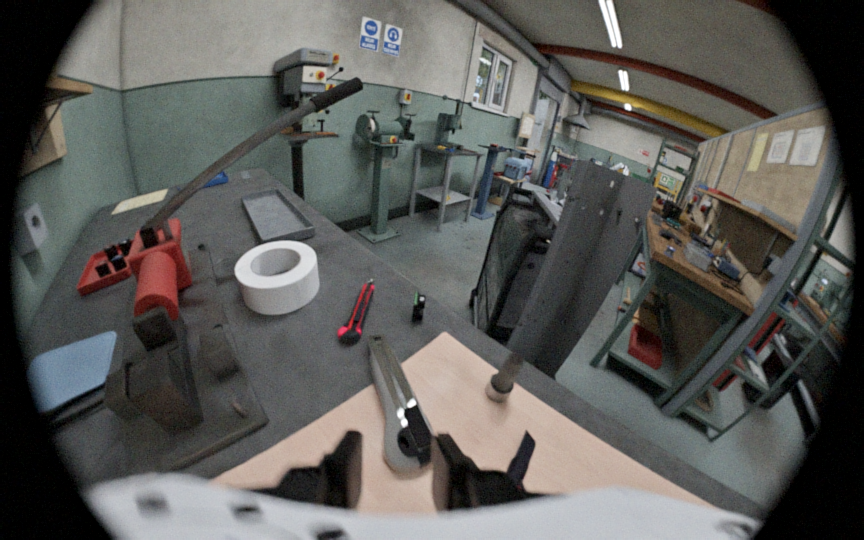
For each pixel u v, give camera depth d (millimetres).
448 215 3222
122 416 123
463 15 2135
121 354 189
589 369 1395
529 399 276
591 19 1854
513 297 1048
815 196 346
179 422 149
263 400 223
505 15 2443
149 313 178
